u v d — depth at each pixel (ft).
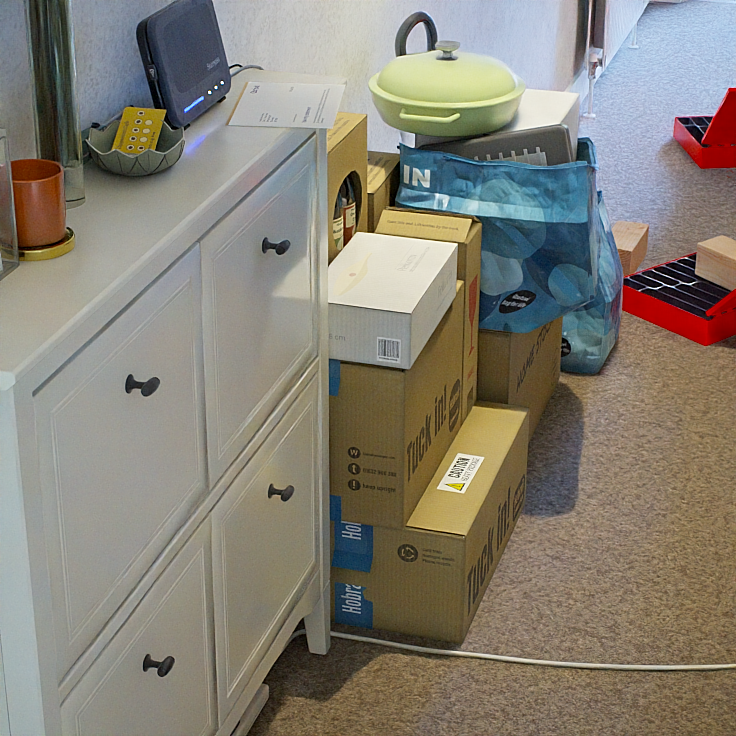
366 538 9.919
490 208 10.713
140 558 7.060
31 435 5.950
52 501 6.194
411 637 10.094
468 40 14.158
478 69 10.937
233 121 7.984
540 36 17.008
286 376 8.583
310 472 9.186
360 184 10.314
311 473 9.206
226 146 7.669
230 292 7.665
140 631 7.163
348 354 9.397
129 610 7.011
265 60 9.632
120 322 6.562
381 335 9.293
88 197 7.078
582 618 10.275
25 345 5.797
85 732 6.750
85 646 6.642
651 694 9.608
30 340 5.832
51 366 6.052
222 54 8.253
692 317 13.729
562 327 13.060
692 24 22.625
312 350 8.940
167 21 7.737
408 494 9.774
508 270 10.922
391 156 11.230
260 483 8.410
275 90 8.422
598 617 10.285
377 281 9.560
